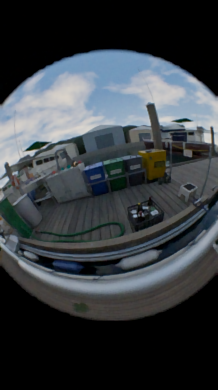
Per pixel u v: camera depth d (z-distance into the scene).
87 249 0.720
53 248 0.711
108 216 1.305
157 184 1.741
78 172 1.618
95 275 0.506
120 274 0.479
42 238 0.940
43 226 1.220
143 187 1.790
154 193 1.493
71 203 1.847
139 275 0.058
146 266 0.512
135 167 1.723
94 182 1.763
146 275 0.054
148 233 0.730
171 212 0.984
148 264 0.527
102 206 1.530
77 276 0.462
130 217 1.036
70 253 0.752
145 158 1.738
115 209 1.383
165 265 0.058
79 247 0.720
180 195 1.151
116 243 0.721
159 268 0.057
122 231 0.935
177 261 0.053
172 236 0.734
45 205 2.027
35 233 1.032
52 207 1.846
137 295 0.229
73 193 1.825
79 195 1.864
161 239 0.756
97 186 1.820
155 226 0.776
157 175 1.856
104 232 1.009
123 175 1.726
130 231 0.940
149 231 0.747
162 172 1.837
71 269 0.570
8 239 0.638
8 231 0.896
